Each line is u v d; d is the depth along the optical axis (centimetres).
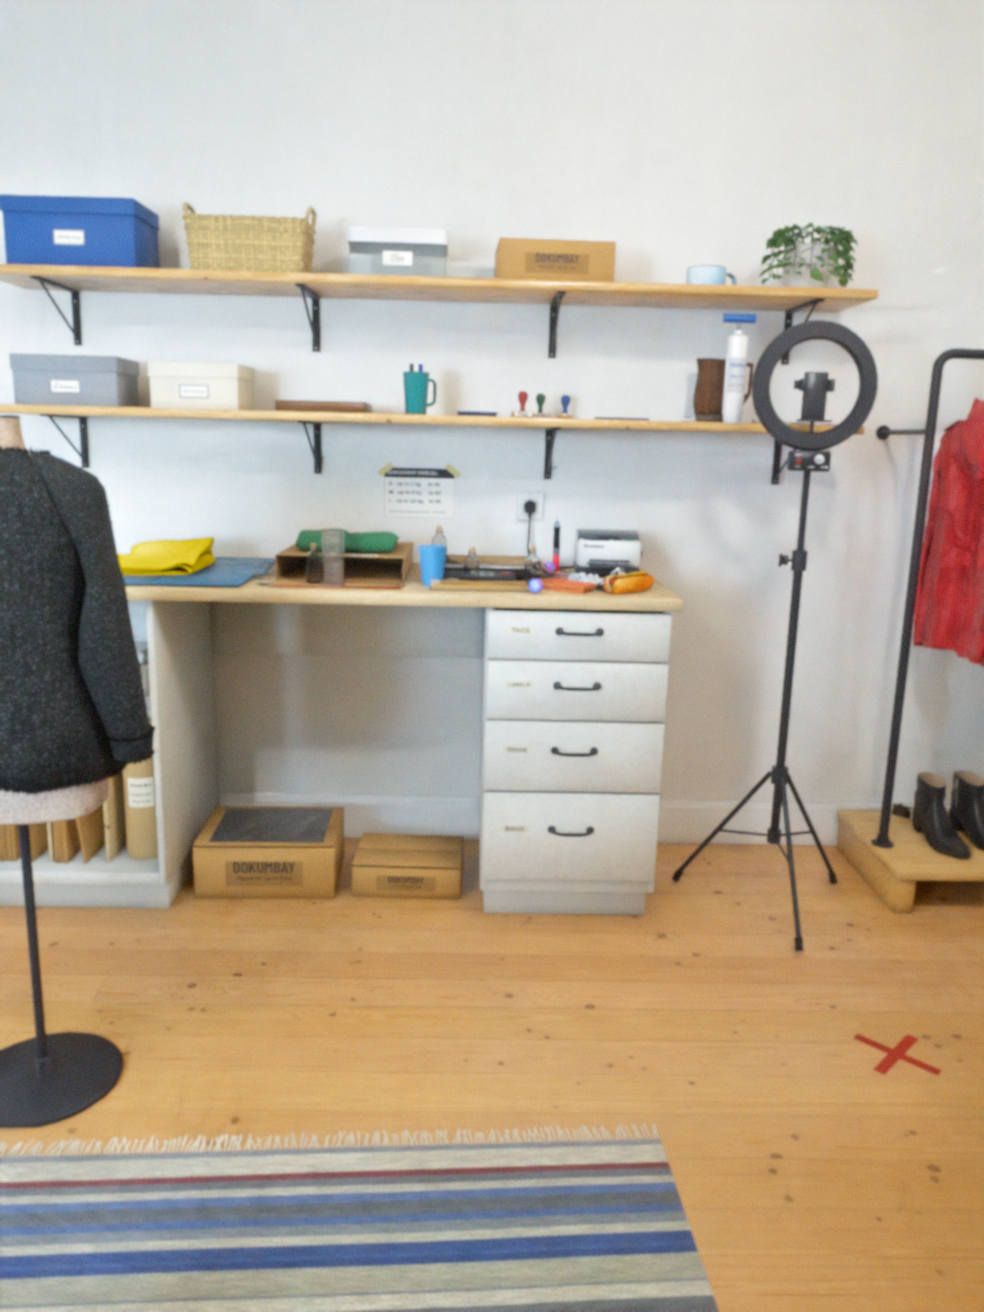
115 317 281.4
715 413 274.9
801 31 268.9
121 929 252.8
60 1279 147.8
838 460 293.7
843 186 277.5
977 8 268.4
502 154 274.1
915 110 273.6
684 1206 165.5
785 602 302.6
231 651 298.5
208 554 277.8
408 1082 195.6
